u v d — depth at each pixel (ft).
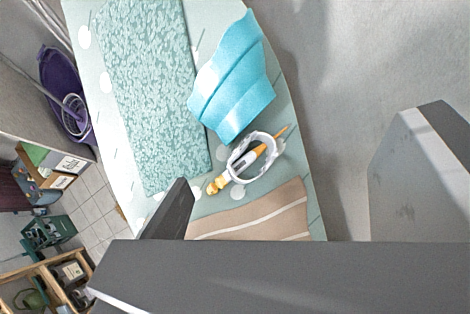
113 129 1.014
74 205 4.892
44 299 4.281
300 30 0.725
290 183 0.825
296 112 0.958
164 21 0.750
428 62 0.408
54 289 4.341
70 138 3.243
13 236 4.715
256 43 0.523
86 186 4.501
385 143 0.166
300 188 0.816
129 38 0.816
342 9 0.542
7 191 4.274
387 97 0.515
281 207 0.875
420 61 0.420
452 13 0.351
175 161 0.958
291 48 0.813
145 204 1.131
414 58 0.429
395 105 0.503
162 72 0.823
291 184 0.825
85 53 0.910
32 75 3.119
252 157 0.808
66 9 0.863
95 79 0.942
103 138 1.055
